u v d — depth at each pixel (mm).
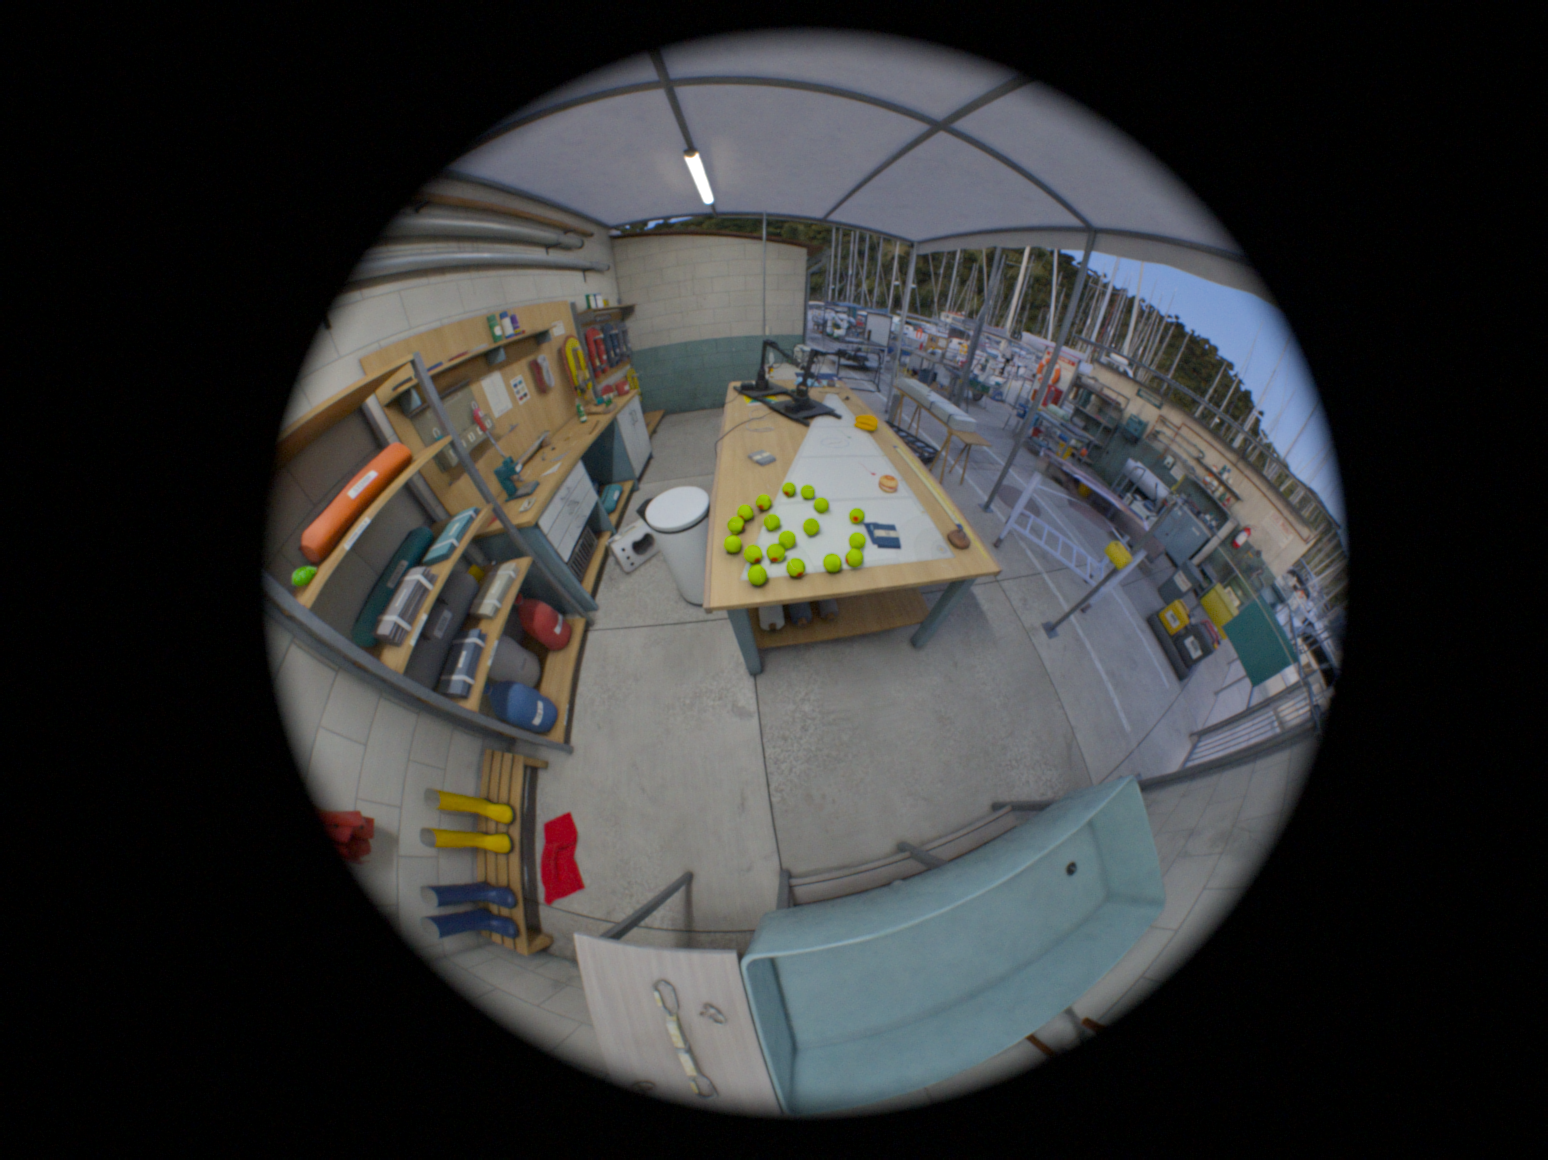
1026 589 2030
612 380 2728
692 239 2083
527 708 947
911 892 482
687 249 2176
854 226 2167
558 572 1389
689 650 1623
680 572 1566
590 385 2086
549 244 953
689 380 3661
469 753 749
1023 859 413
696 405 4001
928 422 4180
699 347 3307
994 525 2534
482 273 555
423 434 594
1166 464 2498
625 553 1853
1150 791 792
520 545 1036
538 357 1339
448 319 502
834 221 2104
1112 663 1562
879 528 1148
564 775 1049
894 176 929
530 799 905
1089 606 1813
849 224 2142
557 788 993
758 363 3681
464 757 707
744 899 811
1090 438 3740
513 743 1062
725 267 2488
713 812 1078
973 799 1112
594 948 224
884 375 6250
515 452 1347
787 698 1483
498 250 561
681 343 3194
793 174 1048
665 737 1290
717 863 916
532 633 1204
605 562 2017
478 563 1054
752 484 1338
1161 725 1145
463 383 761
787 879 799
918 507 1289
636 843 914
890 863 832
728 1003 196
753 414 1936
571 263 1247
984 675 1573
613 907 662
